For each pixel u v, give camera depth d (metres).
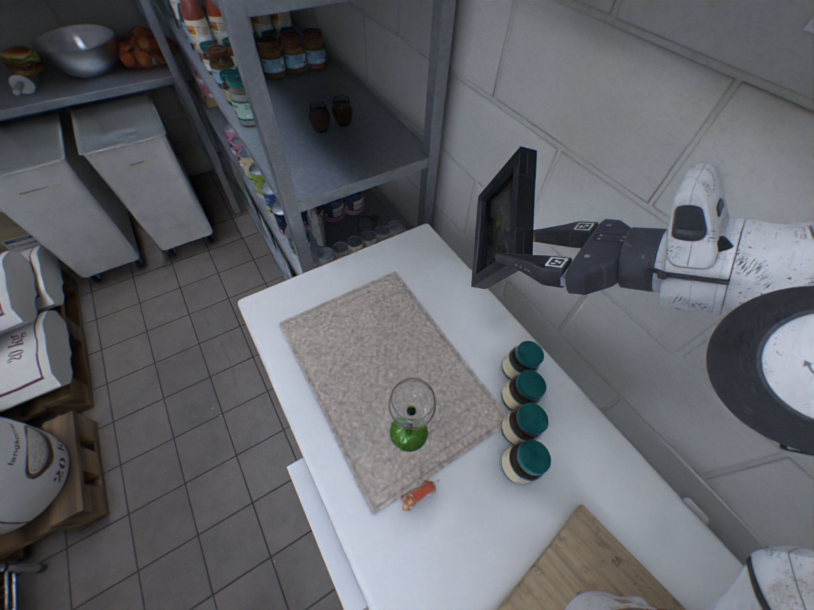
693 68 0.479
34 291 1.512
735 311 0.247
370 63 1.174
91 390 1.621
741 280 0.298
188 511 1.373
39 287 1.587
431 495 0.656
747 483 0.658
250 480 1.440
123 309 1.881
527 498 0.658
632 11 0.510
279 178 0.814
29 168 1.423
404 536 0.619
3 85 1.566
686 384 0.682
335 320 0.858
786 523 0.627
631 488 0.672
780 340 0.212
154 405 1.598
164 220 1.865
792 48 0.399
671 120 0.525
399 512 0.639
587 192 0.692
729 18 0.431
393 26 0.992
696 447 0.721
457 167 1.008
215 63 1.136
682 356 0.667
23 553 1.262
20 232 1.868
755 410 0.222
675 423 0.740
